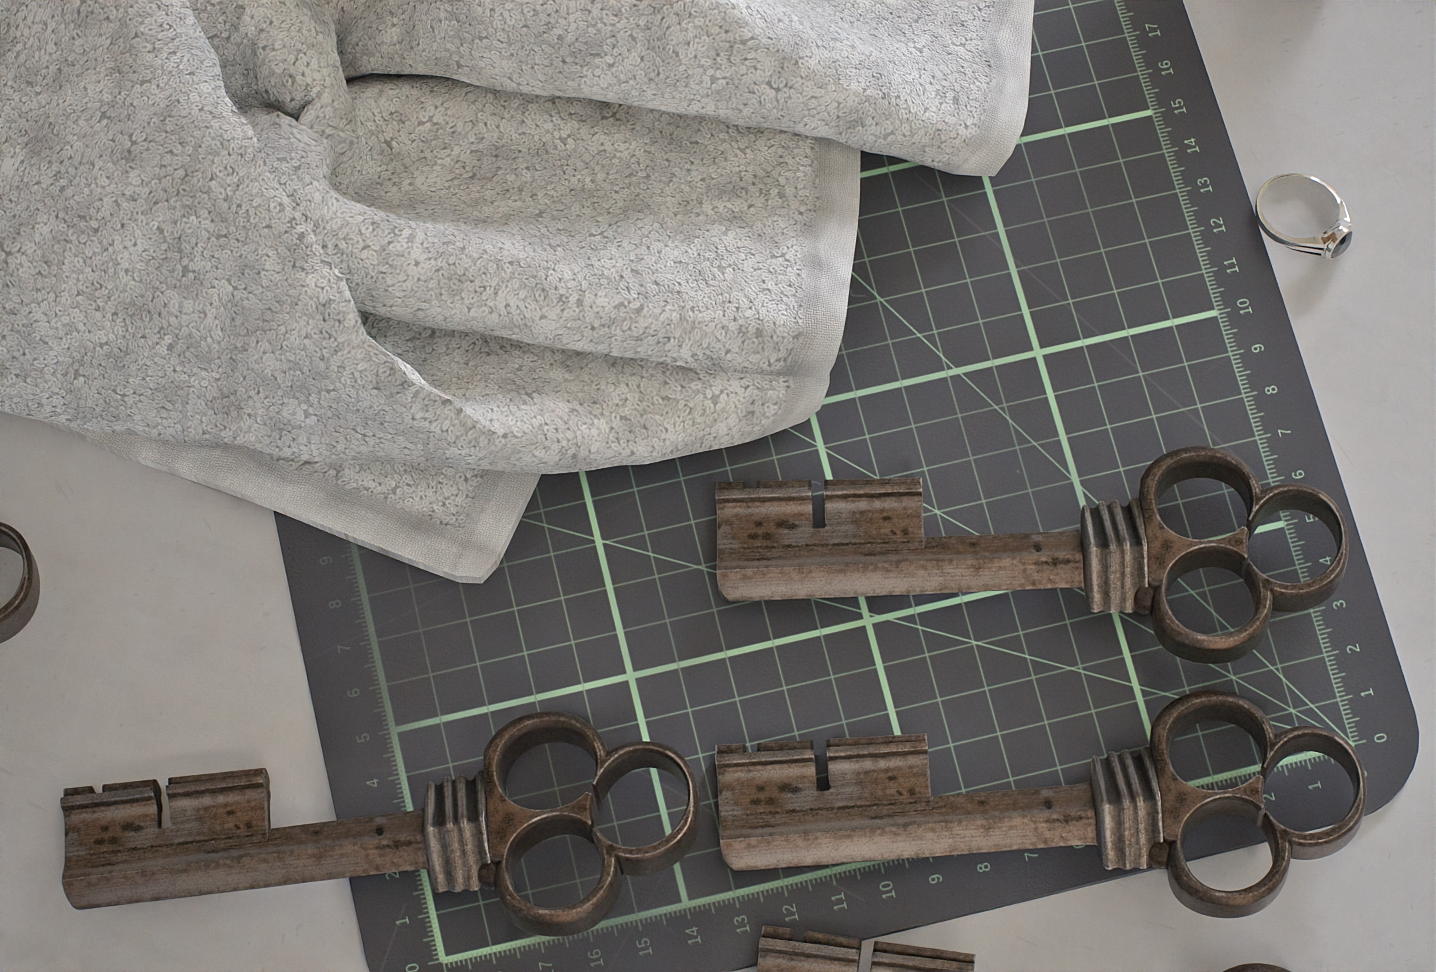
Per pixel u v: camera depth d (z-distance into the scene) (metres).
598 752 0.690
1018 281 0.739
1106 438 0.725
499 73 0.725
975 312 0.736
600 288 0.702
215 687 0.713
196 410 0.709
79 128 0.704
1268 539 0.715
